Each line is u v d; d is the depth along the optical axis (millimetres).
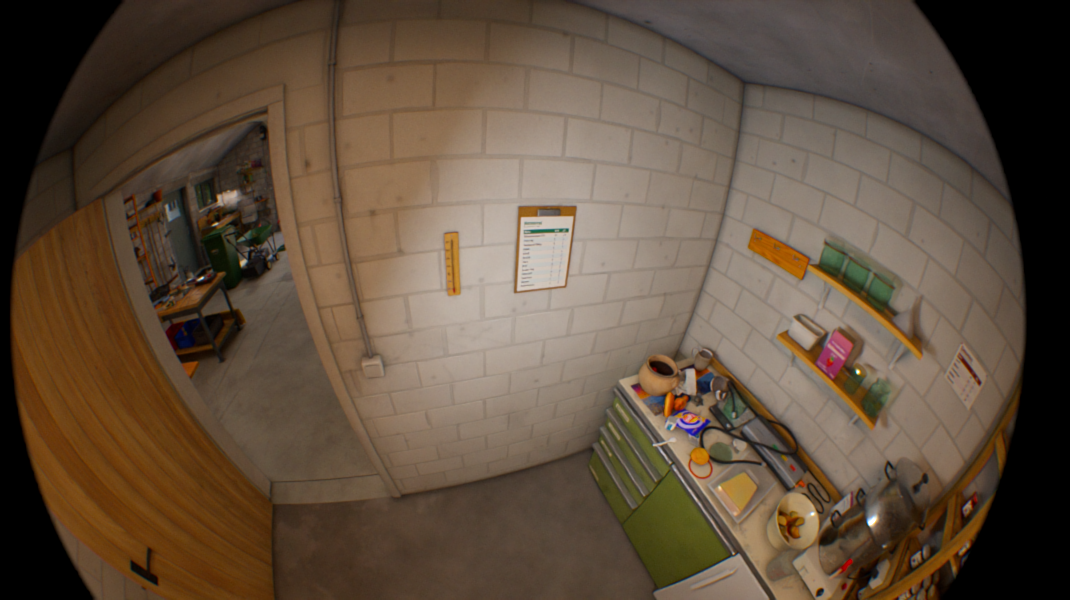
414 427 1332
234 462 1126
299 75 494
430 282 985
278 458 1648
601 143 901
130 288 511
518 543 1446
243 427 1772
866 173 498
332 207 743
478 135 779
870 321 607
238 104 443
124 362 437
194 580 365
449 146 771
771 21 311
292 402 2106
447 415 1357
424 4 497
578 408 1677
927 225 284
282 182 631
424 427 1353
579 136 868
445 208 870
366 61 550
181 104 329
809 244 846
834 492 668
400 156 740
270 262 4277
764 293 1116
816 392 865
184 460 685
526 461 1835
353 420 1172
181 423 746
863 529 316
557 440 1805
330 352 969
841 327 744
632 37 693
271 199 5771
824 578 373
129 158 273
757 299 1159
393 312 995
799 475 771
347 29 469
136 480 334
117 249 405
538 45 661
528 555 1385
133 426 418
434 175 804
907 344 368
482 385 1322
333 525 1363
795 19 238
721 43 587
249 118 516
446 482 1695
